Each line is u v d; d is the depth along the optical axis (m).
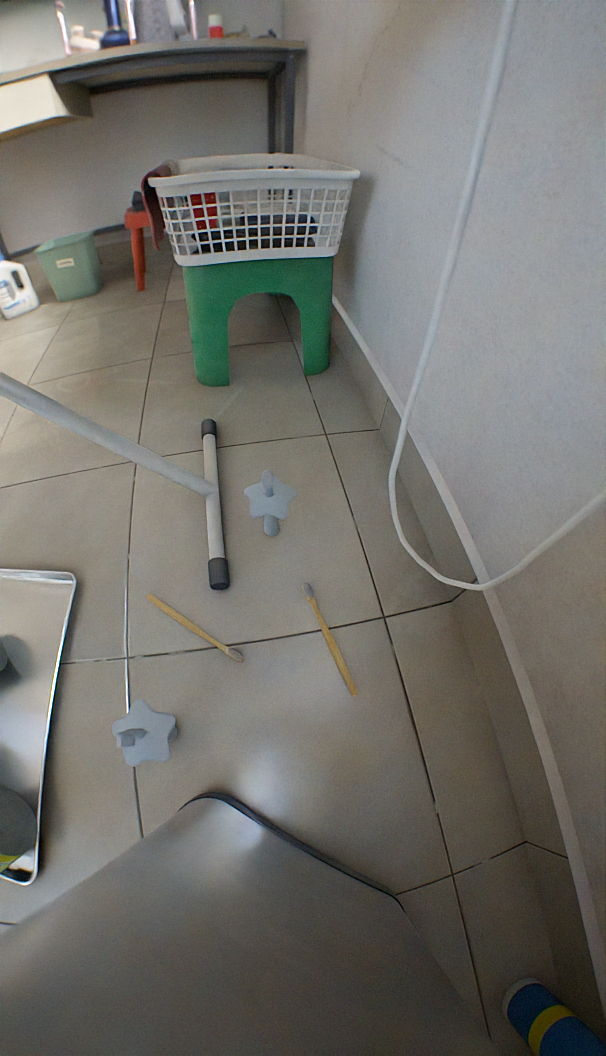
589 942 0.203
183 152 1.058
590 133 0.151
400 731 0.444
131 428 0.734
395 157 0.419
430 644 0.512
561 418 0.291
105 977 0.066
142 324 0.998
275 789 0.399
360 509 0.639
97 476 0.660
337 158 0.628
